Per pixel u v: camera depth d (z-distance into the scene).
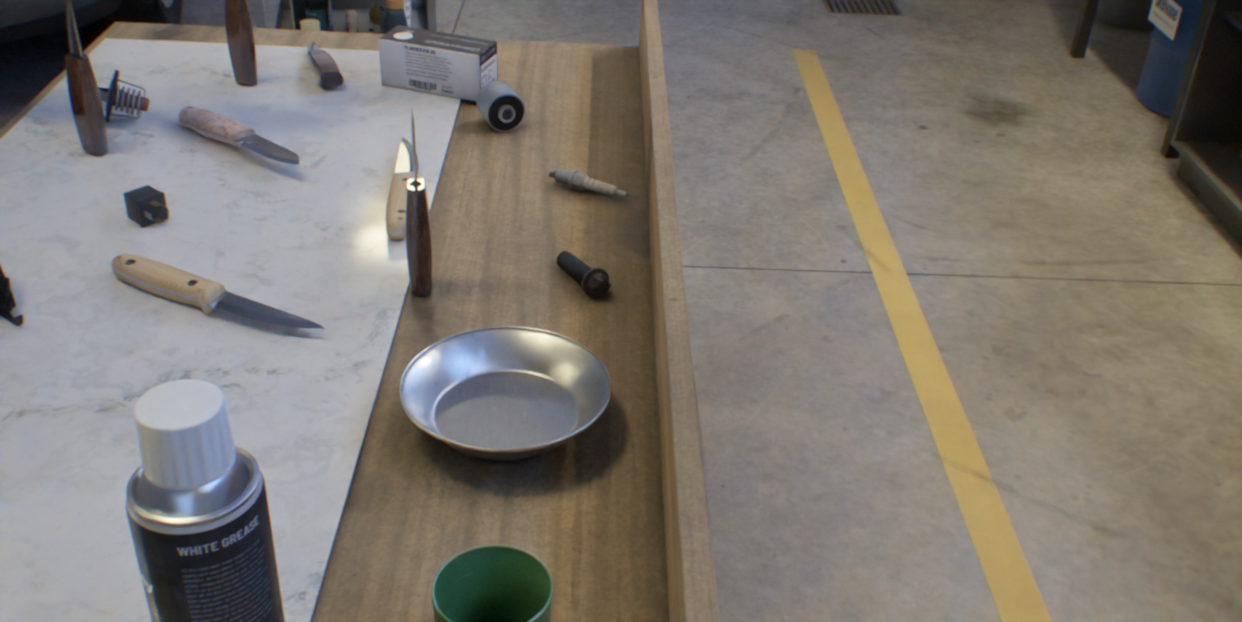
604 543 0.770
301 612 0.706
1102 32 4.421
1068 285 2.818
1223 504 2.165
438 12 4.289
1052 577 1.987
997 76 3.984
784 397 2.383
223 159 1.218
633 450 0.853
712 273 2.794
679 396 0.776
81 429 0.841
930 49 4.185
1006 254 2.935
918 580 1.966
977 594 1.946
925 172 3.321
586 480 0.822
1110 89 3.925
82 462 0.811
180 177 1.179
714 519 2.067
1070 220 3.106
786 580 1.951
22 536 0.748
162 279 0.978
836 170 3.308
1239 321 2.713
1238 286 2.850
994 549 2.038
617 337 0.977
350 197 1.161
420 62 1.376
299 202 1.147
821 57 4.074
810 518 2.081
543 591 0.672
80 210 1.112
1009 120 3.664
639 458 0.845
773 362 2.488
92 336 0.939
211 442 0.543
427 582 0.735
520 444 0.831
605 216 1.160
